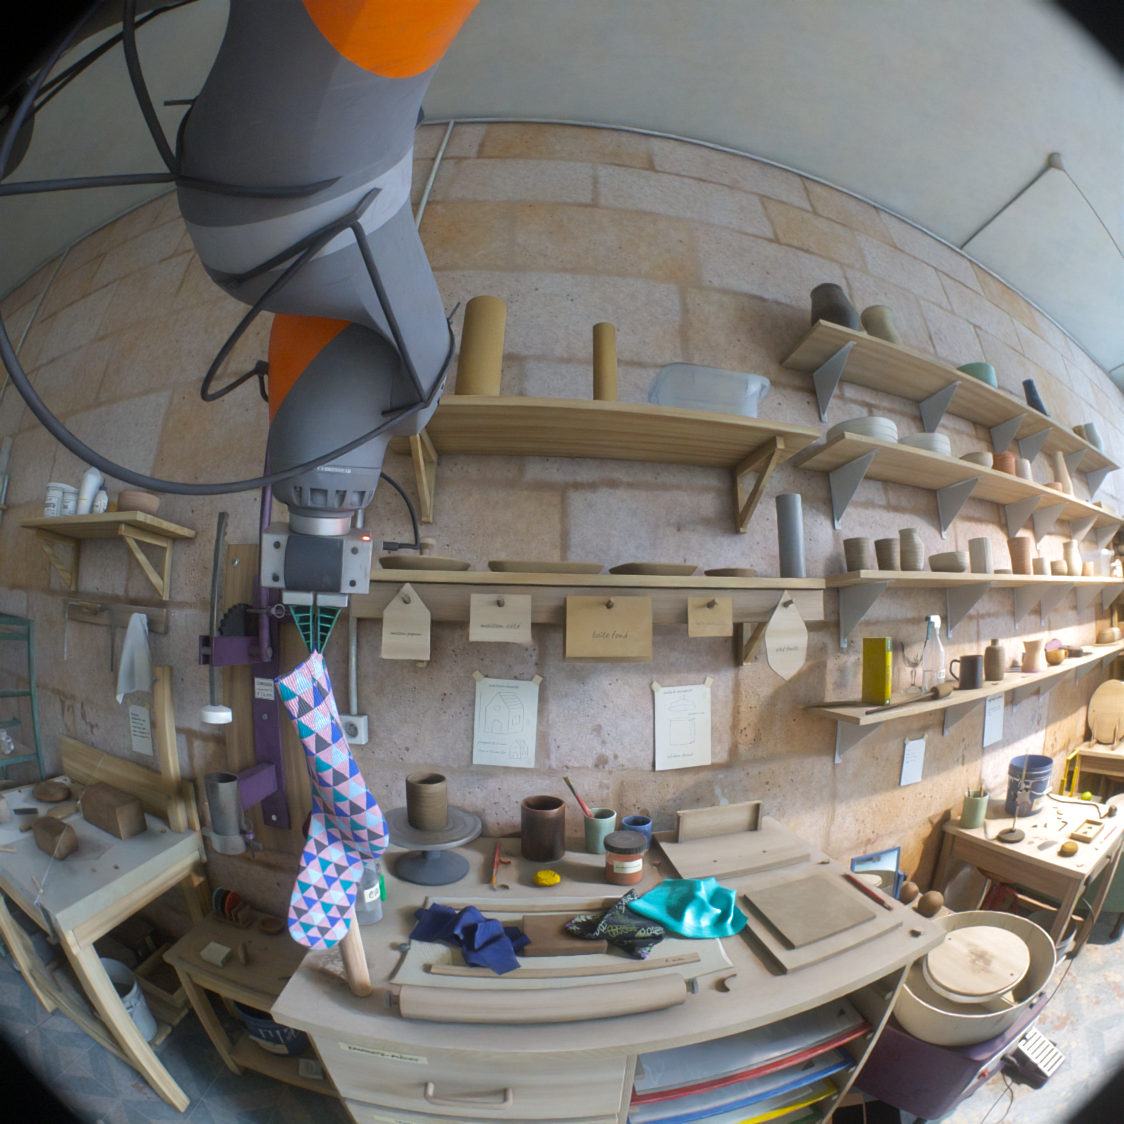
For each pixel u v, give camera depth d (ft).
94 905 1.280
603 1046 1.155
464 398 2.837
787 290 4.394
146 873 1.999
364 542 1.224
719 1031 1.197
